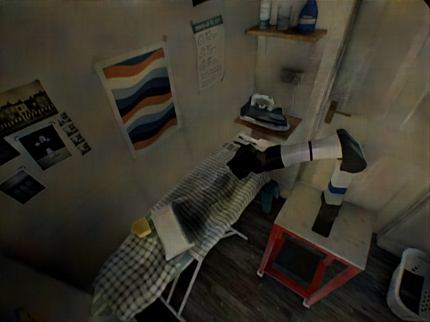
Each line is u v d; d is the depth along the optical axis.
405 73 0.988
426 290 1.333
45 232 0.713
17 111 0.516
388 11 0.893
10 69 0.475
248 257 1.656
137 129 0.839
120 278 0.814
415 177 1.232
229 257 1.669
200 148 1.274
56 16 0.499
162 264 0.840
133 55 0.696
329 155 0.642
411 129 1.110
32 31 0.477
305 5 0.933
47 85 0.546
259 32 1.073
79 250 0.864
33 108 0.540
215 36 0.960
